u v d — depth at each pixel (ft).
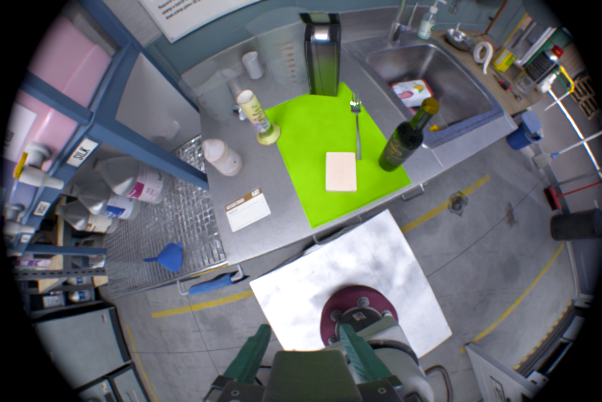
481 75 1.462
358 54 1.594
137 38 0.857
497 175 3.675
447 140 1.212
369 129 1.321
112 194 1.524
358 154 1.252
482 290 2.976
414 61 1.838
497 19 1.511
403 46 1.589
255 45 1.459
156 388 2.968
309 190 1.244
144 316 3.764
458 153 1.181
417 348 0.933
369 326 0.652
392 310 0.937
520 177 3.514
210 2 0.912
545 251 2.749
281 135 1.397
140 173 1.507
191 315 3.694
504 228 3.268
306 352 0.195
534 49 2.098
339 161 1.198
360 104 1.398
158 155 0.965
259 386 0.174
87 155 0.590
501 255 3.101
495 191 3.575
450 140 1.218
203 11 0.955
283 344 1.073
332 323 0.964
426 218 3.717
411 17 1.316
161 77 1.204
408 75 2.077
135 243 1.906
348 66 1.558
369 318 0.804
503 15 1.404
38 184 0.363
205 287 1.736
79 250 1.407
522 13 1.265
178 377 3.124
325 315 0.984
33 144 0.327
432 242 3.548
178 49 1.162
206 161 1.436
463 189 3.750
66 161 0.518
